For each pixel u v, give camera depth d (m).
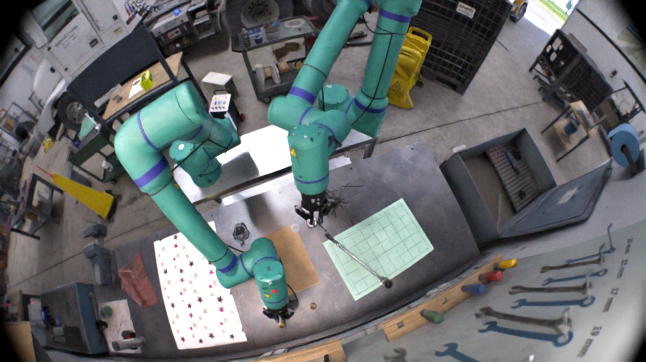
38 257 1.499
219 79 2.201
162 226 1.892
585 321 0.118
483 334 0.317
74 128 2.184
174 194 0.504
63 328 0.456
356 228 1.001
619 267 0.116
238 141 1.012
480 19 1.535
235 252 0.959
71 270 1.568
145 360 0.667
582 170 2.190
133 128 0.363
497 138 1.178
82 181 1.861
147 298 0.842
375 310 0.867
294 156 0.522
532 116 2.537
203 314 0.842
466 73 2.275
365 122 0.988
